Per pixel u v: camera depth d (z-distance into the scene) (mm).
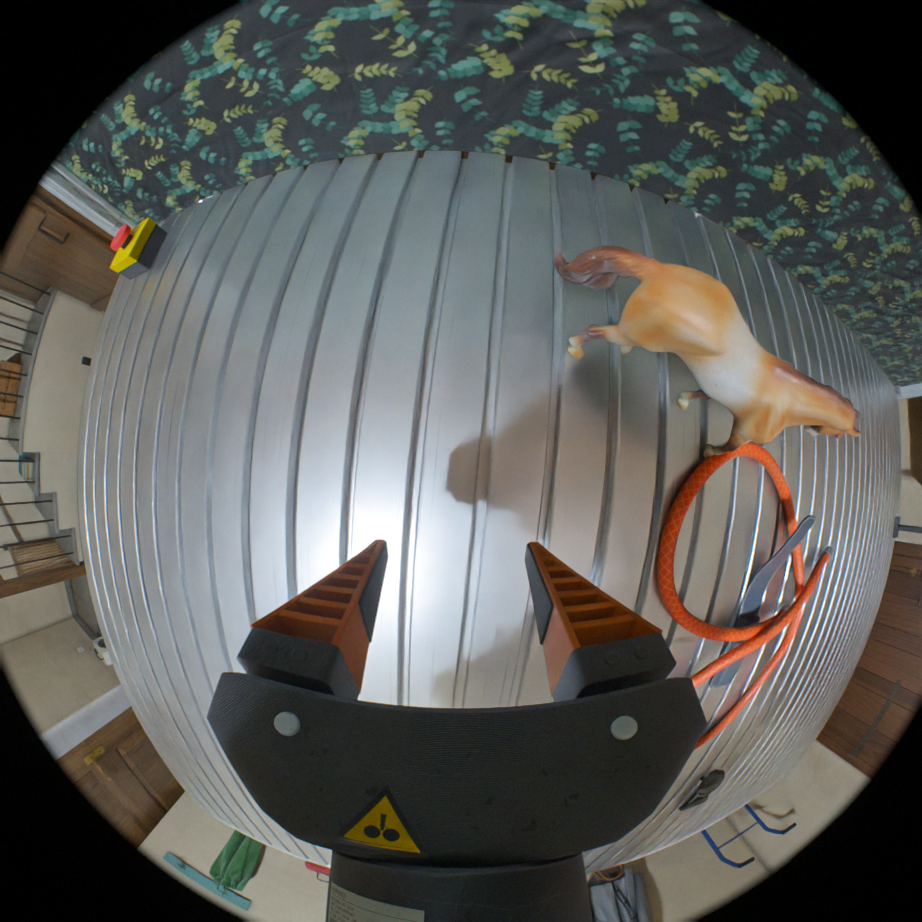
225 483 228
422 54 102
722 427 240
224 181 214
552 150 223
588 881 403
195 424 227
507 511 234
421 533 232
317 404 231
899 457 267
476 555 244
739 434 164
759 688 239
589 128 179
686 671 244
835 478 251
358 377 237
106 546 218
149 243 202
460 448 234
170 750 209
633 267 131
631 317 145
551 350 237
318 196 237
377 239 235
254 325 231
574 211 241
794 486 243
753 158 117
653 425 238
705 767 234
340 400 232
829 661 246
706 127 115
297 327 232
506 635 232
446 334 235
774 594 240
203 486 227
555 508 235
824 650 245
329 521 230
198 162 158
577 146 209
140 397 225
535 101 157
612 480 240
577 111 159
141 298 226
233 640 224
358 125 189
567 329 238
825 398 96
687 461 238
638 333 150
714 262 247
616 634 83
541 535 246
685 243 244
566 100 148
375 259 235
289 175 234
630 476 237
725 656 210
